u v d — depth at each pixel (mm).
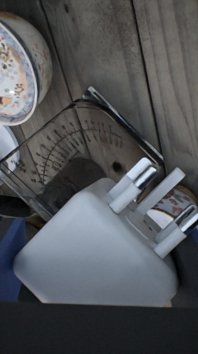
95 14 356
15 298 118
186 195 402
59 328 59
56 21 382
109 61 380
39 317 61
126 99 397
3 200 611
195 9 310
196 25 318
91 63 392
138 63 366
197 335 59
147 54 355
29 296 758
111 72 386
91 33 371
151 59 356
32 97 364
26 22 357
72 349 56
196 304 90
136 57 363
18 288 122
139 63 365
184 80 353
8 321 60
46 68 363
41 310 63
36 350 55
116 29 355
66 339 57
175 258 116
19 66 341
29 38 345
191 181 421
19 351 55
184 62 342
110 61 379
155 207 368
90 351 56
